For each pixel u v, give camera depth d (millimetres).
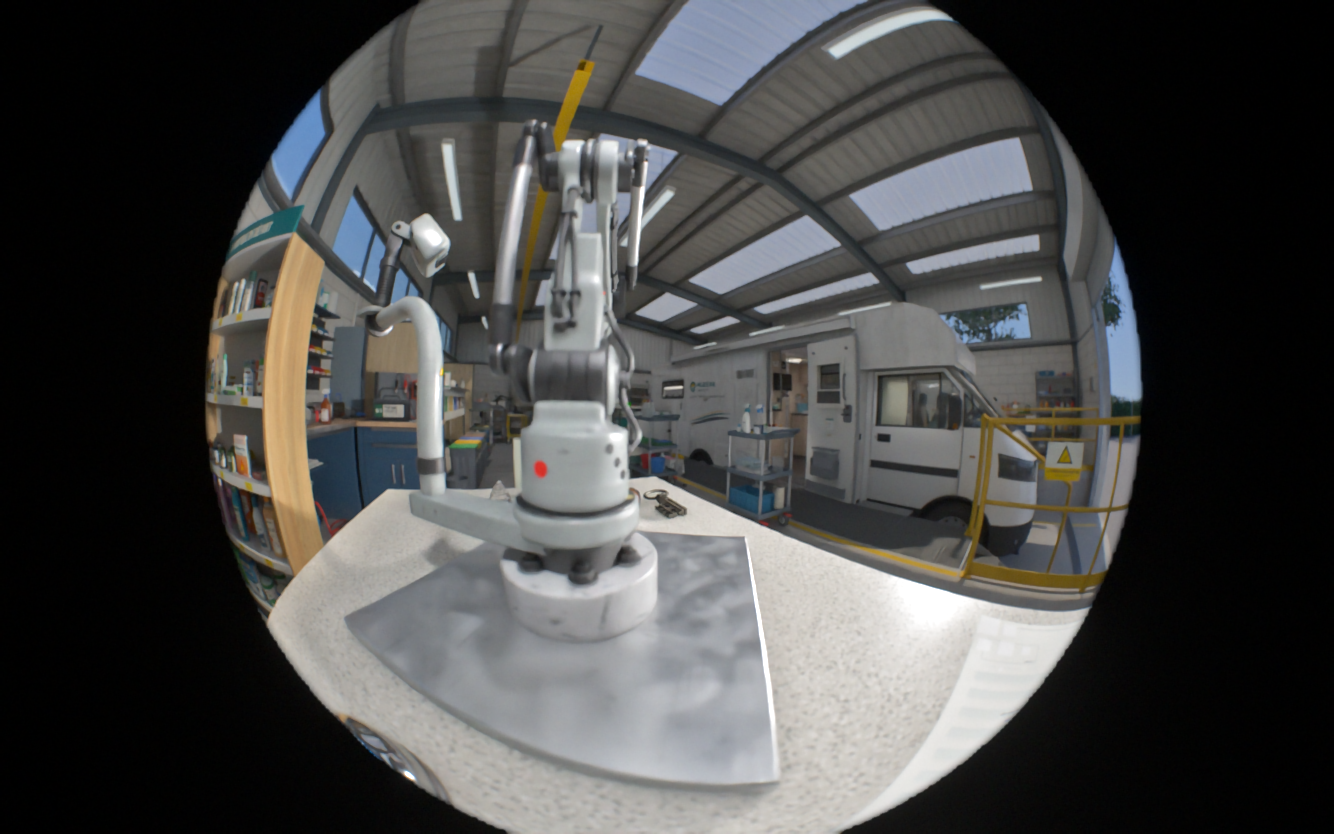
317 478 1475
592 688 136
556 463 206
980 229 3658
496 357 192
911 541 1862
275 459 463
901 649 153
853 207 4604
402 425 1993
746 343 4531
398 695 82
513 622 189
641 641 188
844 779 55
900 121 2466
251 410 472
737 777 70
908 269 5920
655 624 210
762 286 8707
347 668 71
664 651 178
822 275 7405
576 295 218
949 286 5716
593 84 2305
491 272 6601
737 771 75
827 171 3972
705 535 394
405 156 2236
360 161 1578
